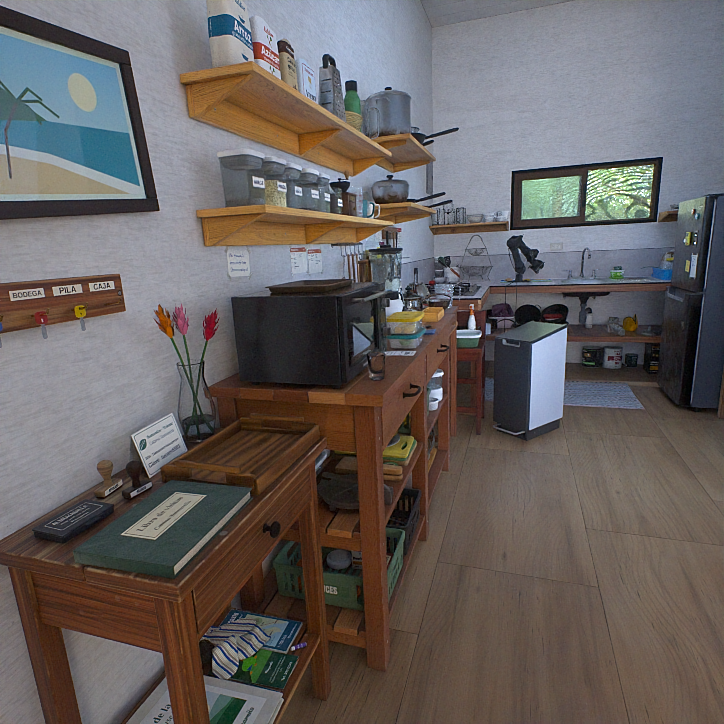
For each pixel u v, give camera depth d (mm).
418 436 2041
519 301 4949
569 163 4526
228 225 1364
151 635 811
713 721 1313
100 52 1017
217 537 845
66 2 972
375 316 1578
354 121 2221
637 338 4098
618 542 2084
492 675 1477
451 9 4274
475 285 3980
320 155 2132
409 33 3756
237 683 1203
